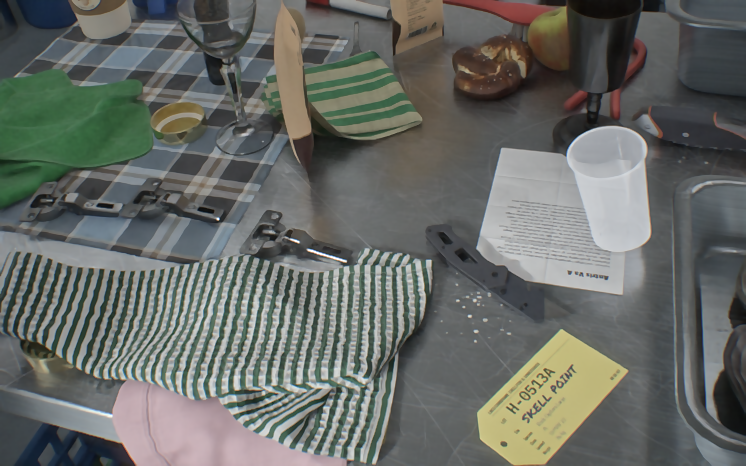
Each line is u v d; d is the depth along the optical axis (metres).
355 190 0.826
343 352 0.631
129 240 0.801
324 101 0.947
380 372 0.645
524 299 0.686
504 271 0.707
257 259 0.731
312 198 0.823
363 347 0.635
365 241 0.768
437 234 0.749
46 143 0.913
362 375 0.614
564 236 0.744
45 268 0.717
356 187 0.830
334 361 0.620
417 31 1.002
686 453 0.571
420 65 0.995
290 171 0.861
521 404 0.614
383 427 0.604
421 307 0.683
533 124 0.880
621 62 0.757
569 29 0.758
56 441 1.074
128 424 0.636
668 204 0.764
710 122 0.795
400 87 0.942
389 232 0.774
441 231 0.752
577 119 0.841
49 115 0.977
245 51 1.061
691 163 0.805
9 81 1.047
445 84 0.957
